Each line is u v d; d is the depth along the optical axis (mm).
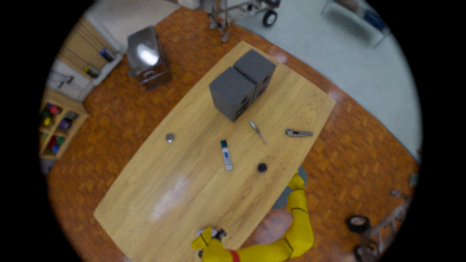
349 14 1946
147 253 549
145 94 1590
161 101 1560
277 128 673
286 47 1706
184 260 544
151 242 562
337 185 1302
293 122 679
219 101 557
